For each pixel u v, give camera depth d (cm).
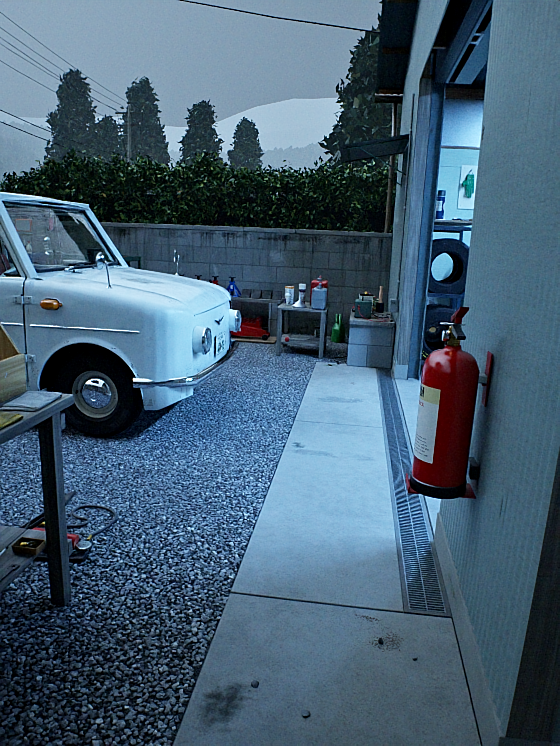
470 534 153.7
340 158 2313.2
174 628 155.1
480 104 592.7
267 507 229.3
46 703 127.5
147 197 804.7
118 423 293.5
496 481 130.7
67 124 4813.6
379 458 287.1
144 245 667.1
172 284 323.8
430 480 146.6
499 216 145.9
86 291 276.1
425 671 142.5
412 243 434.7
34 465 260.0
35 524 182.3
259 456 284.2
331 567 188.4
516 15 138.1
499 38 156.2
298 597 171.5
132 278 318.7
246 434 316.1
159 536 204.4
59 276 294.4
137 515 218.1
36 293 278.5
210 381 426.9
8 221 282.9
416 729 124.5
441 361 141.0
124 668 139.3
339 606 167.9
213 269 662.3
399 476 265.6
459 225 492.2
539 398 105.9
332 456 287.2
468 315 178.3
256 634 154.2
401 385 438.7
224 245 654.4
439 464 144.7
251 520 218.2
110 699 129.4
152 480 250.3
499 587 122.7
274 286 657.1
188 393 295.7
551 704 105.9
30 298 278.2
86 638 149.5
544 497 98.7
